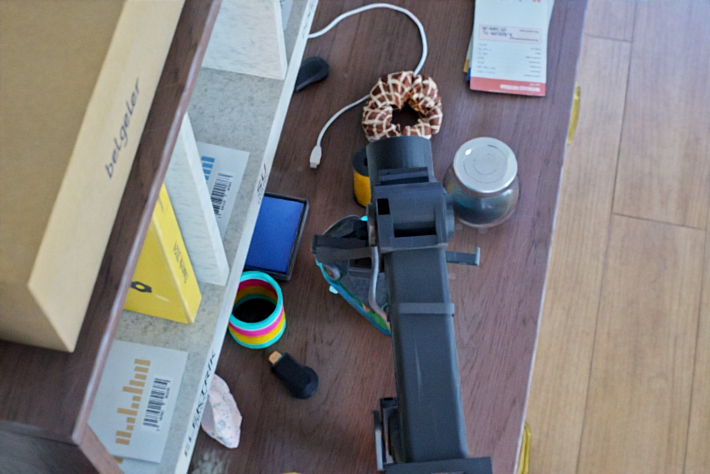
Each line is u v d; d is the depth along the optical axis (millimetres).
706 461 2124
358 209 1513
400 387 972
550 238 1488
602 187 2380
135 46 740
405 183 1090
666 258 2306
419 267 1008
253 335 1393
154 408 993
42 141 651
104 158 716
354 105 1581
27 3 694
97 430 985
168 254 906
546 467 2128
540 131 1558
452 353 980
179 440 984
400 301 997
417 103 1550
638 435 2149
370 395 1402
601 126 2444
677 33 2544
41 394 706
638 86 2486
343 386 1408
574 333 2242
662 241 2323
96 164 703
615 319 2252
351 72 1607
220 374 1419
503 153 1436
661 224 2340
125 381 1004
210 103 1132
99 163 709
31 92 666
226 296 1049
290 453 1373
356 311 1450
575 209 2359
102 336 721
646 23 2558
